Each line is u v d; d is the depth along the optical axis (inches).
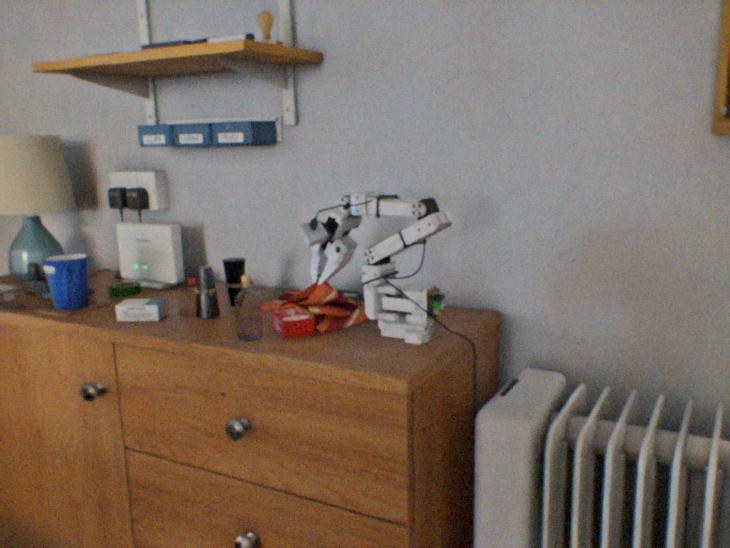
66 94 65.88
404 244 39.99
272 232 56.92
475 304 49.24
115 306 51.81
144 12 58.62
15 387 52.46
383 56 49.09
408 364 37.08
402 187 50.31
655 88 40.92
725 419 42.51
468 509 45.30
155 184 60.46
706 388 42.70
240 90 55.78
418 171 49.45
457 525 43.64
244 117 55.91
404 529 37.08
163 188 61.30
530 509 38.42
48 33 65.50
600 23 41.72
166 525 46.79
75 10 63.17
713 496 32.82
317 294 45.90
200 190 59.90
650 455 36.26
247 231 58.20
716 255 41.02
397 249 40.59
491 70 45.50
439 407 39.38
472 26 45.56
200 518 44.96
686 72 39.97
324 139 52.78
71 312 49.53
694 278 41.85
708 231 40.98
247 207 57.71
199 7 56.21
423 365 36.86
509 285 47.72
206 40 46.86
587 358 46.01
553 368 47.30
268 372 39.70
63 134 67.16
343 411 37.59
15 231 73.79
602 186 43.45
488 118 46.21
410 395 35.84
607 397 42.07
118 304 47.60
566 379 46.99
